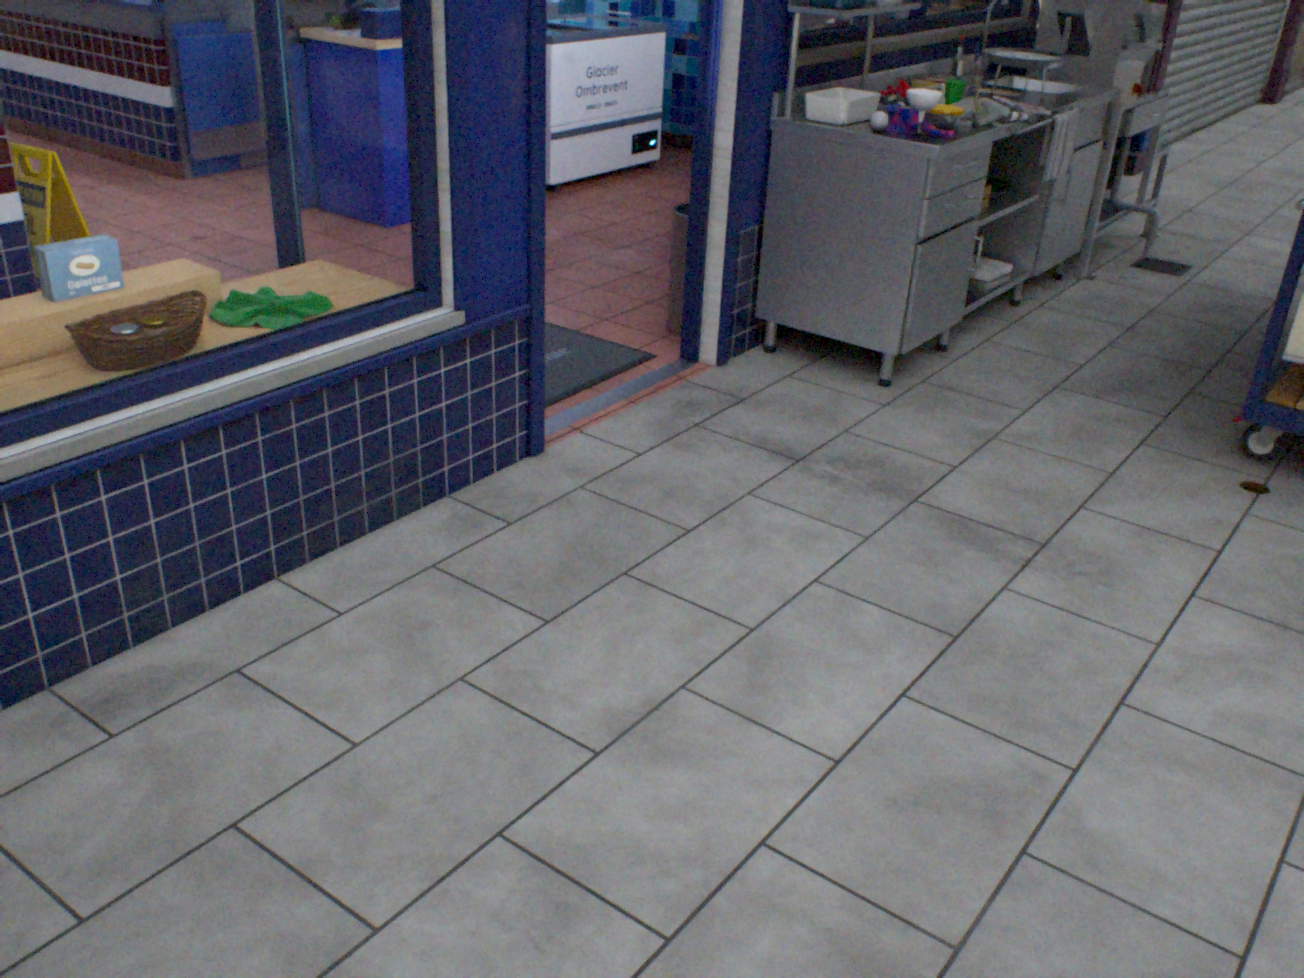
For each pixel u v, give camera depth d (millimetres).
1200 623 3011
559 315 4870
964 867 2223
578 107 6619
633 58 6870
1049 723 2620
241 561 2896
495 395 3470
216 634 2777
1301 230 3480
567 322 4799
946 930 2087
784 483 3605
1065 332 4966
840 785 2410
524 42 3119
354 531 3177
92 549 2553
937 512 3482
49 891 2074
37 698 2540
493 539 3227
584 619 2902
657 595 3013
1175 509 3568
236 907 2061
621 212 6390
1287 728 2643
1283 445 4027
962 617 2986
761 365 4472
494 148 3152
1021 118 4349
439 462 3365
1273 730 2634
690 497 3496
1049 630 2951
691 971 1984
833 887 2164
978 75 5311
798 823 2307
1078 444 3959
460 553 3154
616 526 3322
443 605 2929
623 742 2498
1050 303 5308
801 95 4275
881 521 3418
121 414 2533
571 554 3175
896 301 4152
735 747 2500
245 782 2339
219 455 2745
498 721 2541
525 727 2528
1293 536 3449
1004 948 2057
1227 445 4006
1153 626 2989
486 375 3411
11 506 2375
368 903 2082
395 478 3240
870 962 2017
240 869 2139
